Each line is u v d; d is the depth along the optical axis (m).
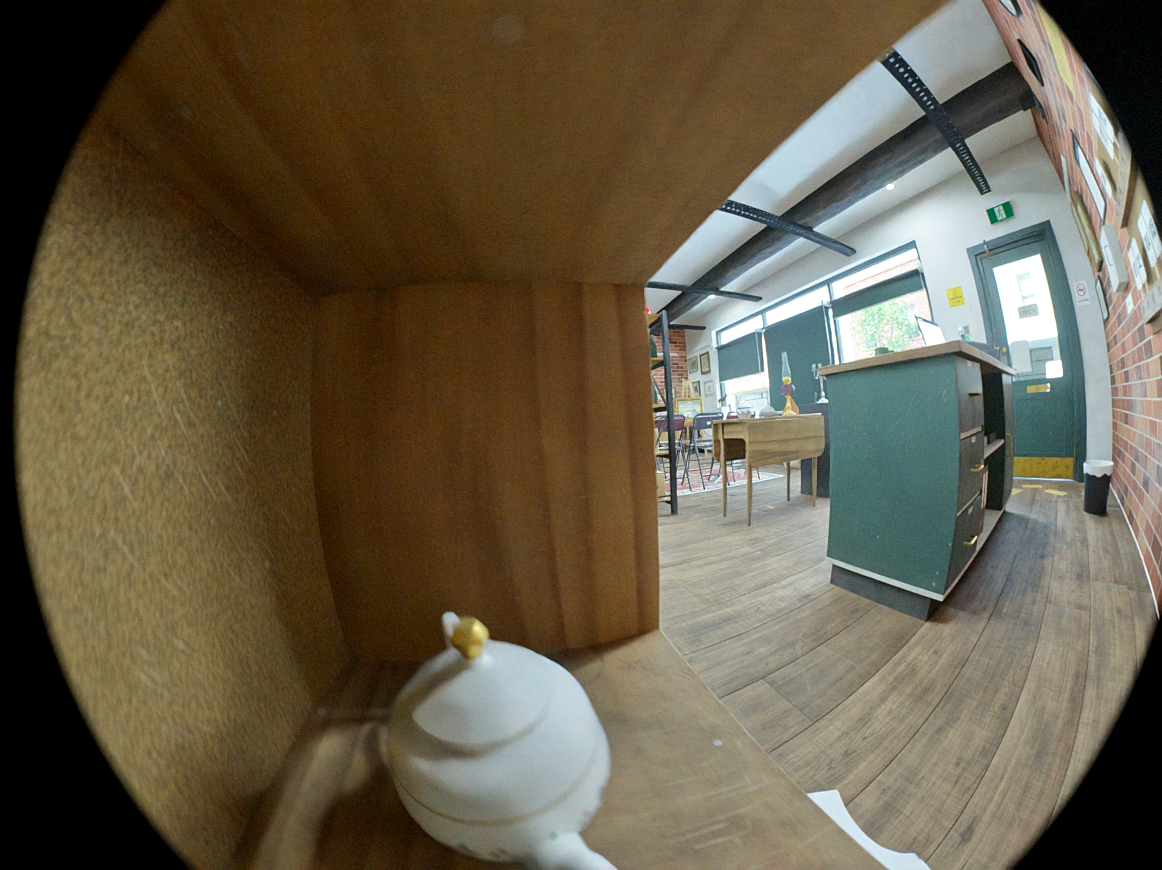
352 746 0.142
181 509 0.088
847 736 0.437
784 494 2.876
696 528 2.242
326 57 0.056
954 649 0.500
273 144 0.082
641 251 0.275
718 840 0.094
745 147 0.144
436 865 0.072
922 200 2.141
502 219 0.211
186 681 0.051
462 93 0.102
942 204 1.912
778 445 2.144
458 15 0.063
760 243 3.694
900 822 0.165
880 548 0.930
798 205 2.953
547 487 0.321
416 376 0.291
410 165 0.139
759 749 0.158
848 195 2.312
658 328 7.307
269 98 0.057
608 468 0.338
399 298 0.287
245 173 0.086
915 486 0.806
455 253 0.247
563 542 0.323
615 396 0.342
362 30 0.053
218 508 0.123
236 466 0.147
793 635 0.899
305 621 0.197
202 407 0.114
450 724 0.099
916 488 0.801
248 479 0.159
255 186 0.099
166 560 0.068
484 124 0.124
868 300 3.275
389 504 0.279
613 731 0.200
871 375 0.986
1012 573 0.612
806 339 4.469
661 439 6.202
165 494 0.076
